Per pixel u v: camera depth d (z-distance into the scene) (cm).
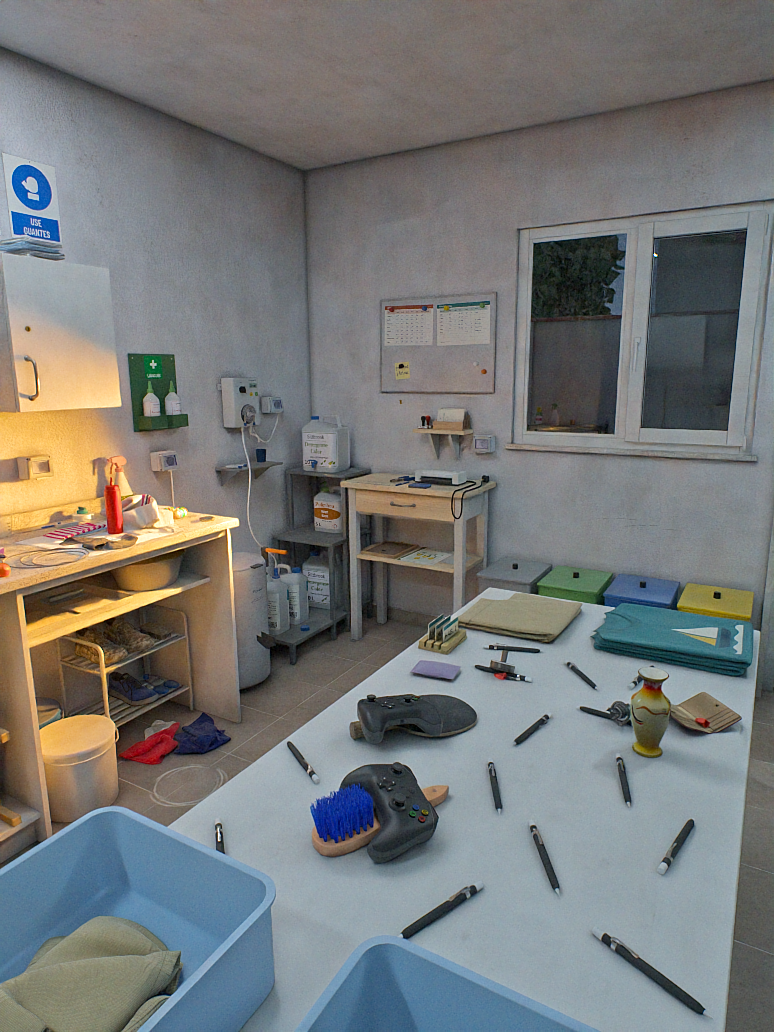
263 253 356.1
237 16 213.8
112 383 248.7
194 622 289.2
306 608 370.9
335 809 95.3
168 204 299.7
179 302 310.4
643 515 319.4
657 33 226.9
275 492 384.0
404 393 372.2
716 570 307.5
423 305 355.9
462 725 127.5
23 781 213.2
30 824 213.1
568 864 92.7
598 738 124.4
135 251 287.1
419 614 392.6
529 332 335.2
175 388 312.3
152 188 291.5
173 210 302.4
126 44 231.4
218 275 329.8
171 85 264.6
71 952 73.5
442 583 382.1
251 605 305.6
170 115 295.3
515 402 344.7
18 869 77.1
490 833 99.1
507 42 232.2
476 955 78.4
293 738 125.3
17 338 216.4
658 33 226.9
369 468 392.9
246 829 100.4
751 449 294.6
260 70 252.1
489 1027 61.7
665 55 242.8
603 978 75.3
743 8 211.6
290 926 82.8
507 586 321.6
